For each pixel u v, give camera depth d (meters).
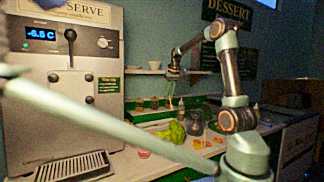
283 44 2.499
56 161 0.589
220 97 1.360
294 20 2.592
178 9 1.387
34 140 0.555
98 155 0.670
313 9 2.944
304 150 1.642
